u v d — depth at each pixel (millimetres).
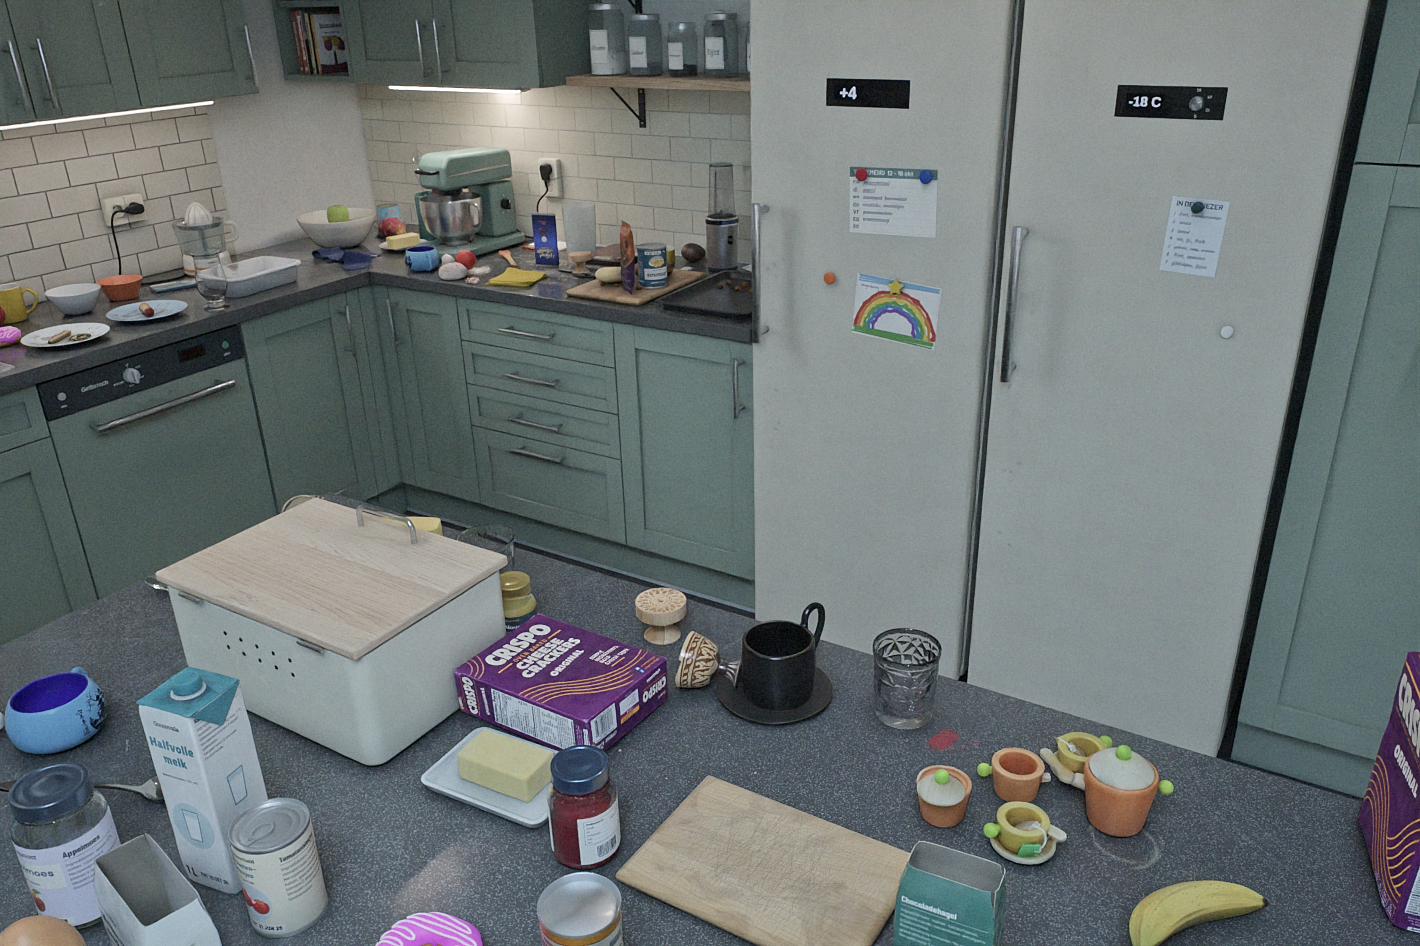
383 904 1122
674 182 3571
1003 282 2446
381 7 3546
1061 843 1173
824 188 2591
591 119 3653
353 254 3662
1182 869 1134
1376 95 1995
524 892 1131
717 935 1074
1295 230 2107
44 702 1412
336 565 1412
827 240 2635
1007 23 2253
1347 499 2275
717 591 3403
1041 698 2781
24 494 2827
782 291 2751
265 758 1339
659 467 3269
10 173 3193
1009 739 1332
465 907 1115
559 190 3809
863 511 2861
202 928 982
